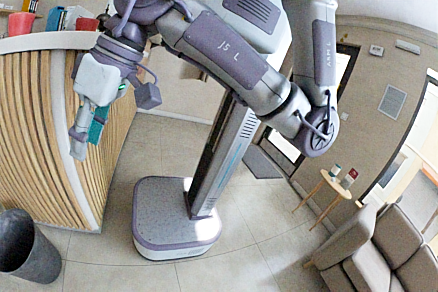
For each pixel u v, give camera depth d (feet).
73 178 1.110
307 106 0.577
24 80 0.418
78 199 1.278
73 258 1.296
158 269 1.864
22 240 0.729
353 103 3.572
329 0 0.267
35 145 0.713
